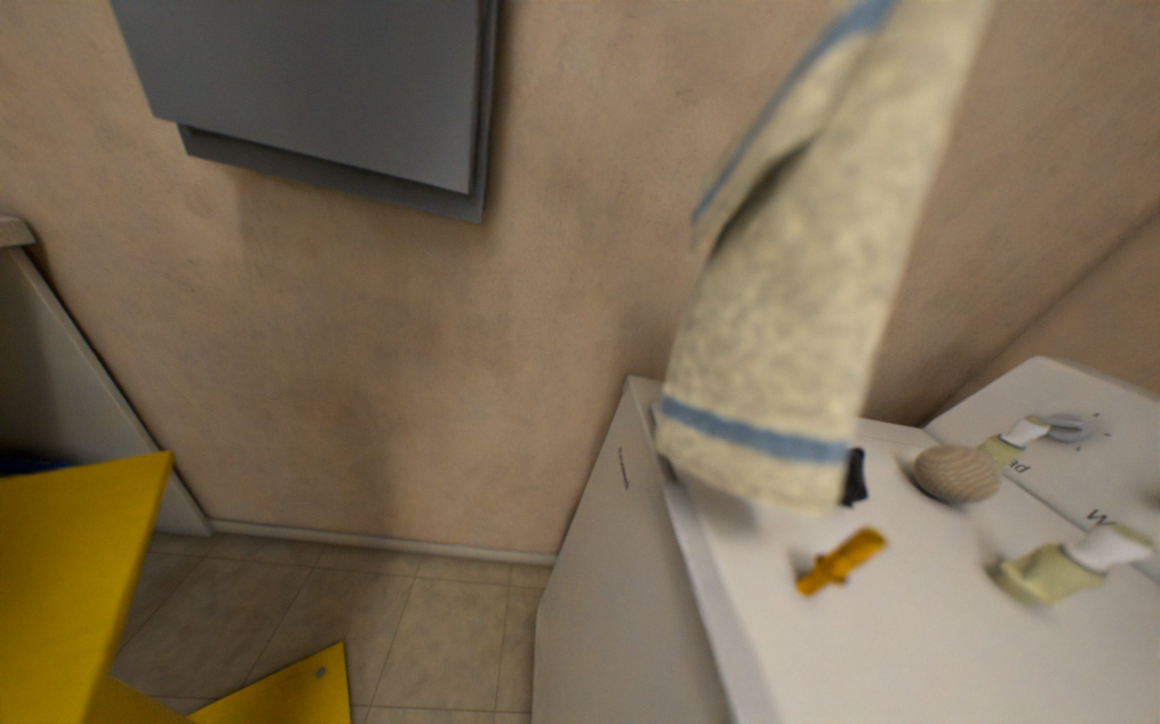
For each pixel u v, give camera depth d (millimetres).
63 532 283
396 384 734
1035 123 478
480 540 1096
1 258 547
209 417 784
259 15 330
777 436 197
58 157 493
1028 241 570
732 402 214
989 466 361
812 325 180
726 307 217
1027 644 266
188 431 810
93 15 411
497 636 972
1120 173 514
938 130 148
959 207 540
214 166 501
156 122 471
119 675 757
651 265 589
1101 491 421
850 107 161
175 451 849
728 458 219
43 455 812
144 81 357
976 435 538
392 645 904
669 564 317
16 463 770
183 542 994
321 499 966
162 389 737
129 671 765
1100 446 434
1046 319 644
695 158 499
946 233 562
